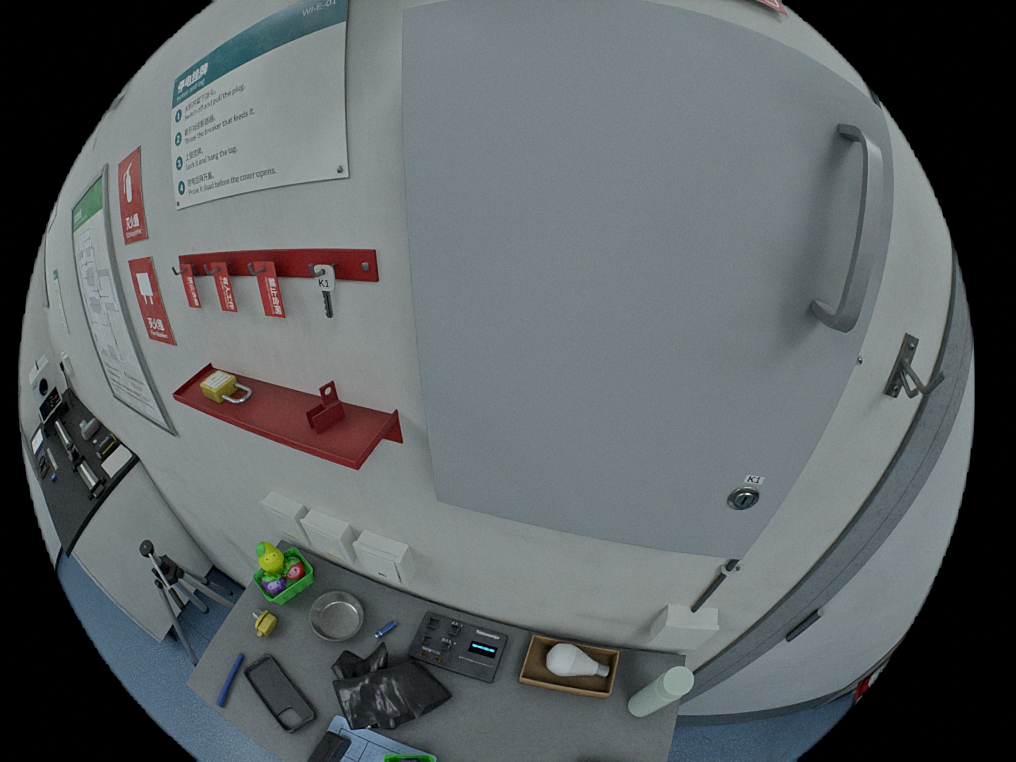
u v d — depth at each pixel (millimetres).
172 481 966
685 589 467
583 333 241
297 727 421
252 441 585
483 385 285
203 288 427
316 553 762
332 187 305
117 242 449
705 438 253
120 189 375
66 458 932
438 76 176
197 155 313
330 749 377
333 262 344
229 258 380
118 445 1061
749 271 187
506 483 335
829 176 138
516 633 626
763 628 465
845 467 295
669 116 157
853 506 313
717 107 145
